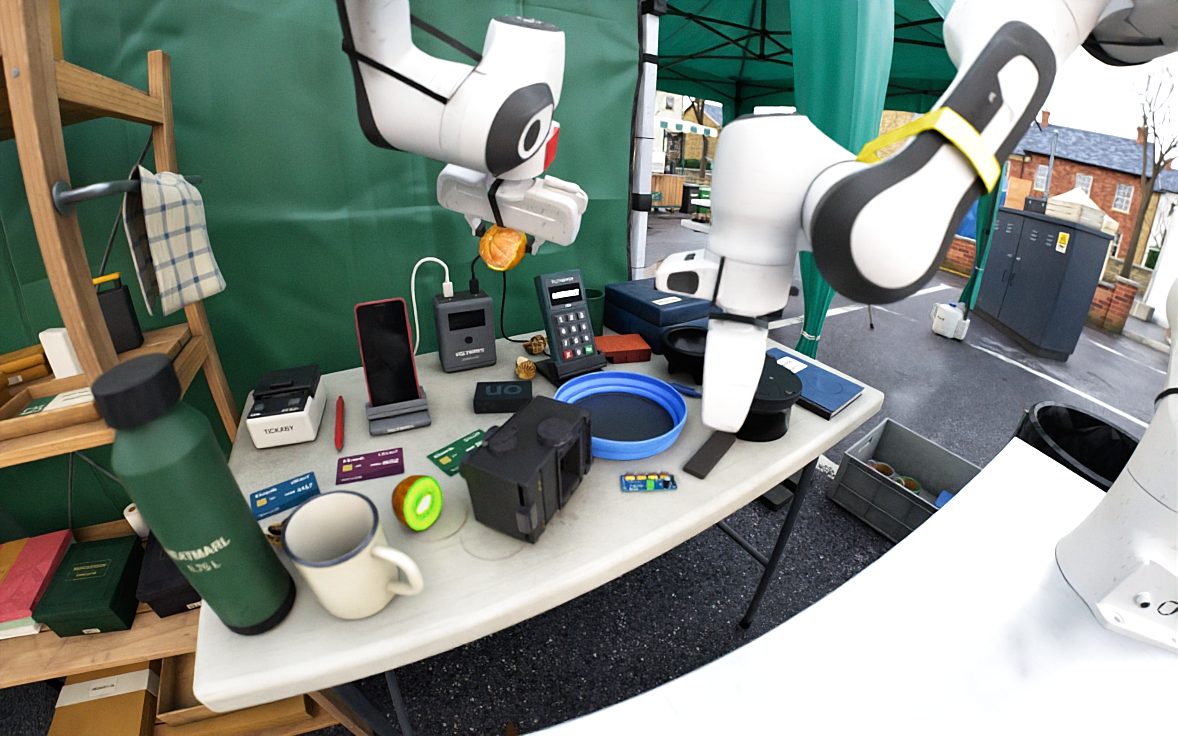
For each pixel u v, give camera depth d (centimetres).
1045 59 15.9
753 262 34.9
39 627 26.6
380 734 38.2
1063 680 18.6
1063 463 47.2
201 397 66.0
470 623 30.3
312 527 30.4
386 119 32.3
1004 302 320.4
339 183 67.8
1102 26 16.4
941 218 21.8
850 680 25.0
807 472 73.7
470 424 56.1
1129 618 20.1
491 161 34.2
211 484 21.1
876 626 29.2
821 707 23.3
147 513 17.7
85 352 22.2
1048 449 51.0
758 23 309.5
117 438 16.7
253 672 21.5
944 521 39.7
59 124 17.1
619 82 90.8
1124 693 15.1
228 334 65.6
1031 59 16.2
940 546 36.4
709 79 418.4
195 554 19.9
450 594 32.2
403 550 35.9
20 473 42.6
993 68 17.5
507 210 53.4
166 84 36.0
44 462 46.4
